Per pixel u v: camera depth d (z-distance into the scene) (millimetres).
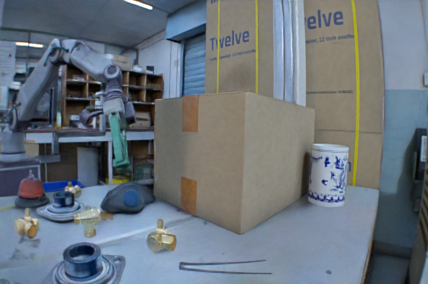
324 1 824
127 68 3364
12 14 2562
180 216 440
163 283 240
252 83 1107
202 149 428
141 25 3675
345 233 349
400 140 1511
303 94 712
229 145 383
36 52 4538
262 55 1061
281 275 256
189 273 262
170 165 502
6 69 1964
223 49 1235
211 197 413
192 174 449
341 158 475
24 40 3677
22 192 383
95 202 474
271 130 422
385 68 1582
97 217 324
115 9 3031
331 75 828
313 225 394
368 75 719
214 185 407
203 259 295
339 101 809
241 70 1152
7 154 651
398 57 1487
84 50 595
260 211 408
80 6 2806
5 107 4496
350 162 780
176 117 484
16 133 677
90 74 587
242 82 1150
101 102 1078
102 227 362
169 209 473
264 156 407
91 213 322
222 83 1245
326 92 847
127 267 262
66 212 361
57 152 897
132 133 3012
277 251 313
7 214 334
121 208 428
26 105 642
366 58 720
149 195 499
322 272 252
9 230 284
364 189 609
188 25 2964
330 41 821
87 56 587
